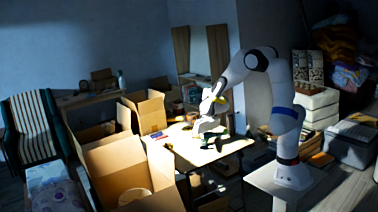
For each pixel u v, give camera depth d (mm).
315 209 1997
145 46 4122
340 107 3878
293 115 1253
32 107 3236
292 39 3707
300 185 1298
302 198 2167
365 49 3523
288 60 3707
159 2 4073
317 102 2842
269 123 1271
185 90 3778
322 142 3001
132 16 3918
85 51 3695
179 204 1494
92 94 3420
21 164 2794
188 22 3758
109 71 3882
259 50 1250
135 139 1829
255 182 1423
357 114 2844
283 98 1249
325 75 3843
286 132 1249
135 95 2280
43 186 1642
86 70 3760
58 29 3439
